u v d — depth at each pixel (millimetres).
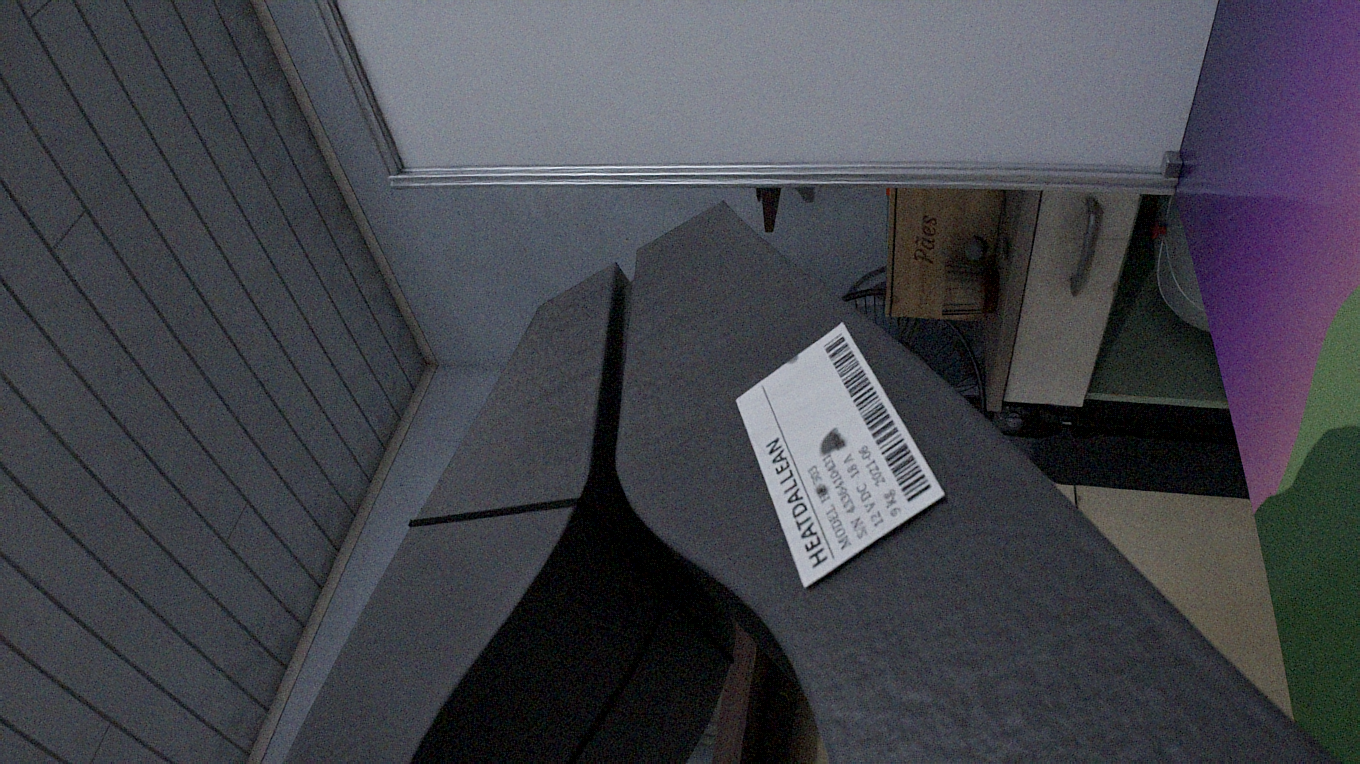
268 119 1766
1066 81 810
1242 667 1113
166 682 1545
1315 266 527
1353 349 472
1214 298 720
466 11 920
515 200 1917
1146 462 1831
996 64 817
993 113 856
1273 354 592
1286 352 569
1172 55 760
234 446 1721
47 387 1275
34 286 1241
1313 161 530
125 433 1441
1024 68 812
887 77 858
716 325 51
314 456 1984
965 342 1586
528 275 2088
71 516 1329
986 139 879
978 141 883
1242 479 1754
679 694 57
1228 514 1260
